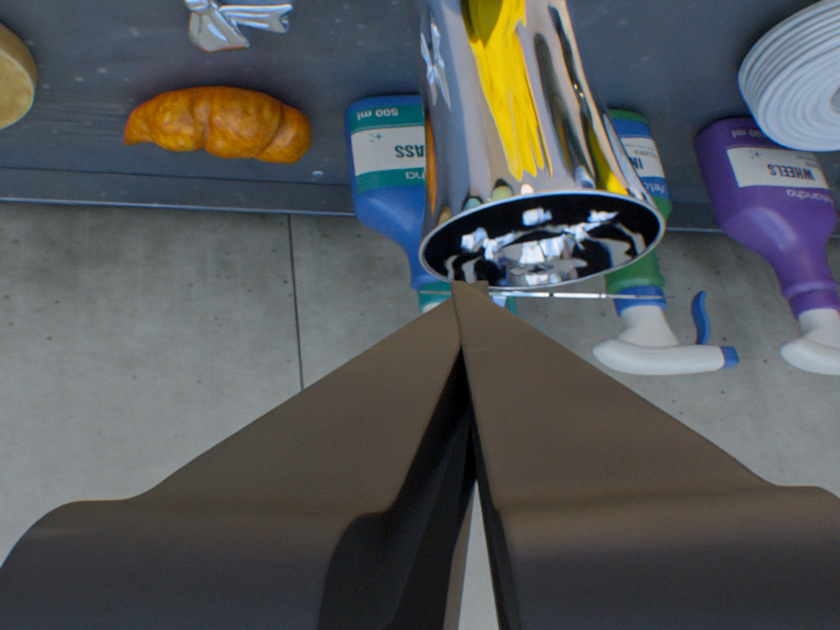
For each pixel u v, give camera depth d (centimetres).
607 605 5.4
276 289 80.1
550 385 9.1
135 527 6.2
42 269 76.0
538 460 7.7
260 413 74.5
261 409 74.7
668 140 82.6
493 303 11.4
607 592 5.4
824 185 78.6
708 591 5.4
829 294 73.6
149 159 78.6
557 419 8.4
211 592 5.7
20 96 65.3
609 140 47.6
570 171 44.7
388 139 70.2
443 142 48.7
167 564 5.8
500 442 8.1
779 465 83.5
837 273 96.2
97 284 76.5
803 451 84.8
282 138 70.8
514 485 7.4
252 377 75.8
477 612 71.0
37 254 76.5
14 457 68.5
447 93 49.9
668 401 84.0
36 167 78.3
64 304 75.0
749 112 79.5
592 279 88.5
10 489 67.3
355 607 6.3
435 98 50.7
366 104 71.9
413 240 67.9
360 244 84.3
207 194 81.2
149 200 79.5
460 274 53.0
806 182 77.6
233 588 5.7
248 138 68.6
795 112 70.9
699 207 93.9
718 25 68.4
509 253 54.7
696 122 80.2
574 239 54.3
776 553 5.5
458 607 10.3
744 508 5.9
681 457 7.6
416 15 54.3
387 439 8.3
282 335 78.2
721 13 67.1
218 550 5.9
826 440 86.0
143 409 72.4
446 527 10.1
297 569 5.7
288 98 72.3
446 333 10.6
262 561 5.8
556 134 46.2
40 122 72.5
